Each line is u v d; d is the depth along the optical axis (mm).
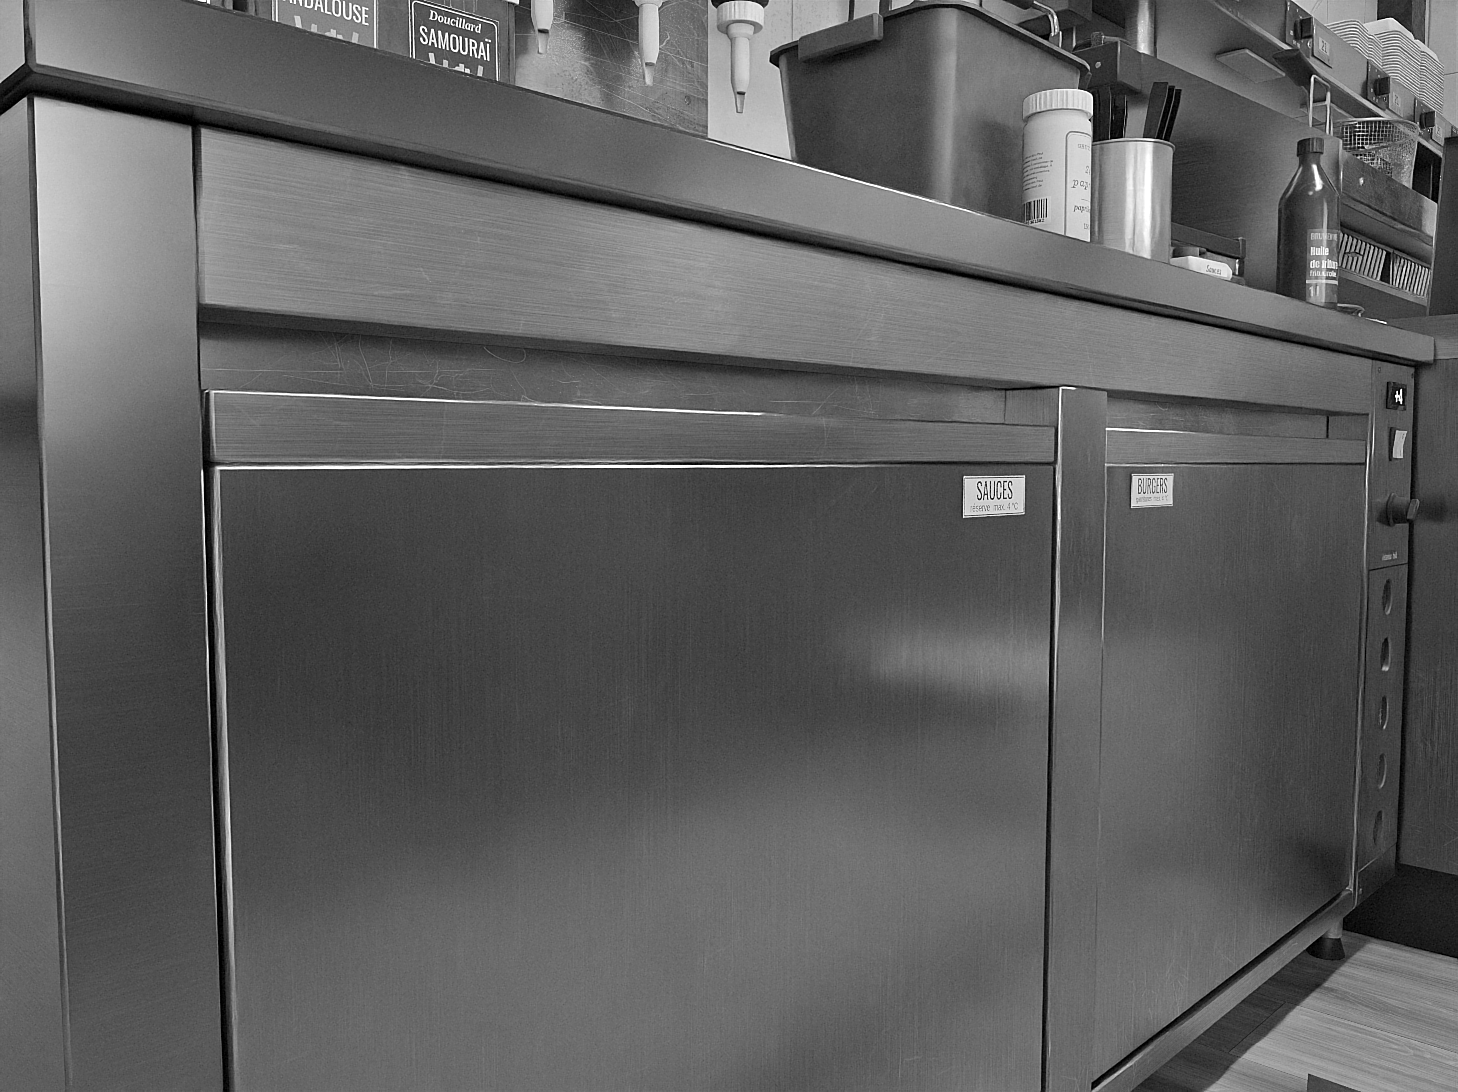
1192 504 1153
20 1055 496
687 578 676
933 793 861
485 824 586
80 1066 454
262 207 490
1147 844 1117
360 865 539
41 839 458
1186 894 1186
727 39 1613
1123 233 1067
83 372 444
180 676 475
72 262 440
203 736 483
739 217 660
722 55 1608
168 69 440
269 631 503
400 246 535
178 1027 480
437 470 558
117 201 450
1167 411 1215
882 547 804
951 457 857
